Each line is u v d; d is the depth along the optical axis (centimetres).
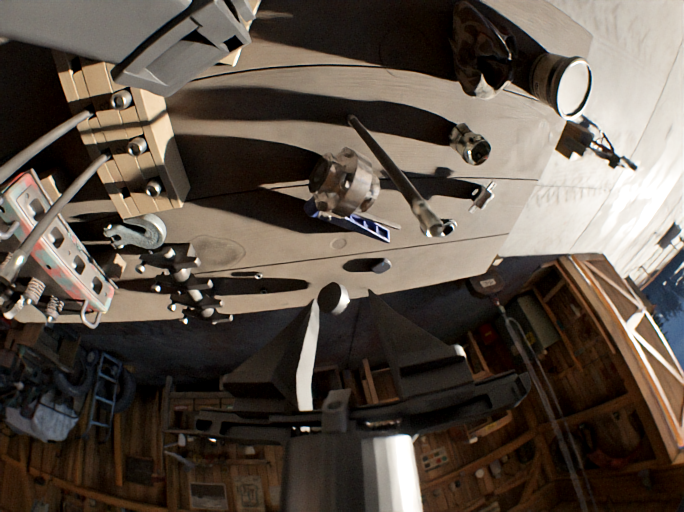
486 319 352.4
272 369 10.1
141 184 21.7
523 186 39.1
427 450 286.9
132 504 173.2
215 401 281.7
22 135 14.3
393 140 29.3
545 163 35.6
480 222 44.3
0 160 14.8
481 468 253.6
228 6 8.6
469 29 16.9
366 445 7.0
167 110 20.7
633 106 98.3
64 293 24.0
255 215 33.7
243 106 22.9
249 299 47.9
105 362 243.7
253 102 22.9
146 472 224.4
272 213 34.1
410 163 32.2
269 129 25.5
